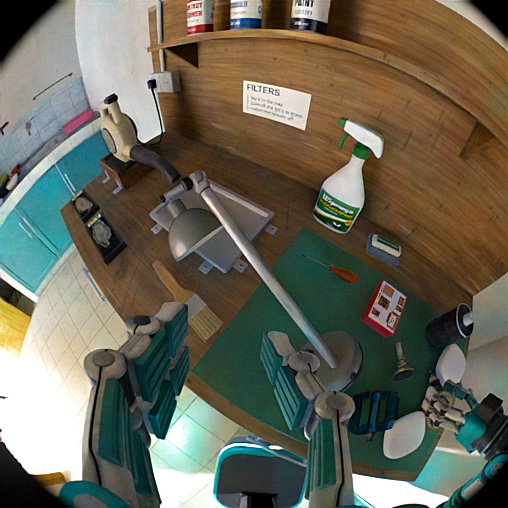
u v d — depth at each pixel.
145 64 0.552
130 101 0.806
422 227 0.456
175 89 0.557
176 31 0.365
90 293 1.184
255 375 0.336
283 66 0.369
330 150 0.487
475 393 0.370
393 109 0.310
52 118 0.828
